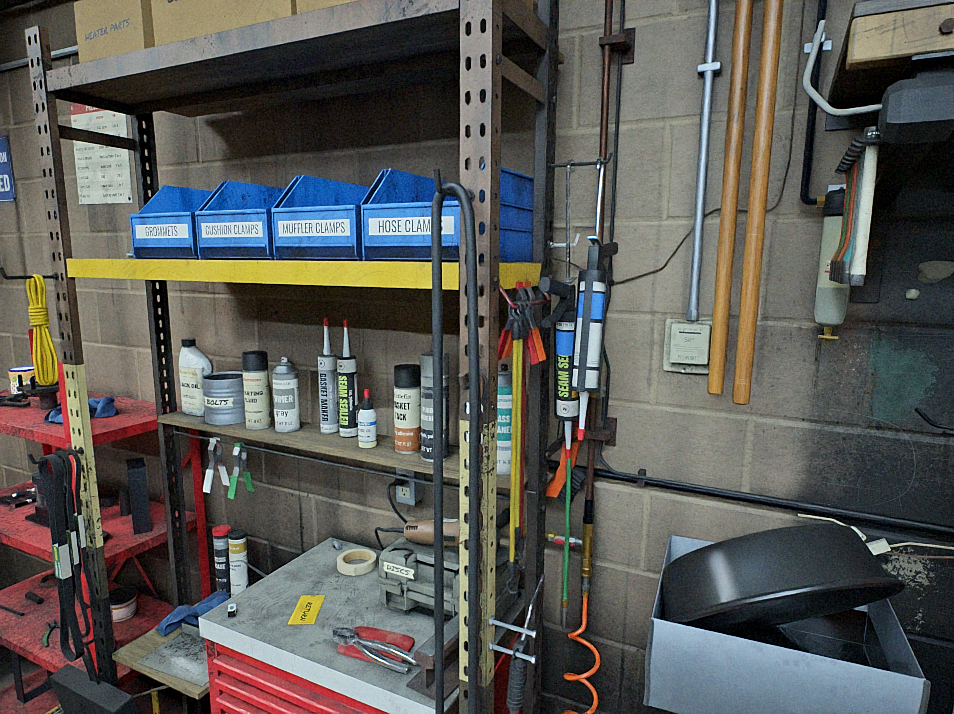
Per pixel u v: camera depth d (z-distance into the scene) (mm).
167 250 1372
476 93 940
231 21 1224
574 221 1364
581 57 1301
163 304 1798
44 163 1467
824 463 1208
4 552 2806
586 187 1338
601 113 1250
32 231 2317
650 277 1305
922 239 1082
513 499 1085
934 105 671
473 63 935
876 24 708
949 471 1116
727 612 1132
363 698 1206
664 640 923
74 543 1568
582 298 1138
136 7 1323
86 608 1621
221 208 1357
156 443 2169
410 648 1296
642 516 1395
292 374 1615
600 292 1130
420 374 1448
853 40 721
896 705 811
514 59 1257
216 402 1688
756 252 1042
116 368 2209
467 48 935
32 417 1890
